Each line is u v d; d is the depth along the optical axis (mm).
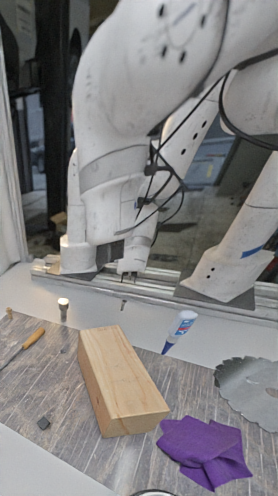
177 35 128
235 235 419
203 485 282
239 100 241
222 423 336
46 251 3267
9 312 571
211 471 277
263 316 459
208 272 472
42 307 621
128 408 277
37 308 620
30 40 2444
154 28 126
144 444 327
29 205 5554
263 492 271
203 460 275
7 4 2077
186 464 287
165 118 172
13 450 346
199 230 3167
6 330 561
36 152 9258
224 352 435
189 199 4321
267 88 220
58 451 334
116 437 339
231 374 392
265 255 449
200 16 126
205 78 146
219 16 128
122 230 234
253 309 448
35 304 636
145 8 123
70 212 549
